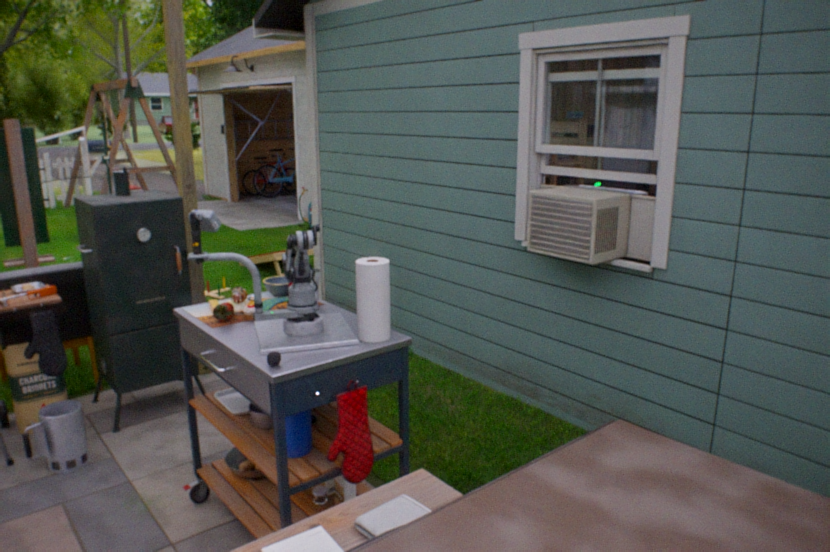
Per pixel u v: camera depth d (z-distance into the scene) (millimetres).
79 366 4354
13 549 2488
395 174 4425
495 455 3226
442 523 1157
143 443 3336
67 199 11528
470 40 3671
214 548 2525
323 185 5189
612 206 3026
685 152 2783
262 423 2447
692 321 2890
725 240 2708
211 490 2920
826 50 2287
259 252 7839
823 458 2529
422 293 4408
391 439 2383
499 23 3481
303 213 10228
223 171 12447
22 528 2620
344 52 4661
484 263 3885
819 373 2493
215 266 7125
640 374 3151
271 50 9634
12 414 3637
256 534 2358
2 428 3471
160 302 3487
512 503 1215
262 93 13529
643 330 3098
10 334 3592
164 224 3419
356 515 1470
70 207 11735
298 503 2552
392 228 4554
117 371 3409
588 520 1155
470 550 1080
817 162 2377
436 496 1544
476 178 3819
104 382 4043
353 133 4741
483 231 3847
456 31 3746
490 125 3661
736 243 2673
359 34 4484
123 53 44419
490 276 3863
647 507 1189
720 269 2746
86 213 3303
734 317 2731
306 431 2246
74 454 3052
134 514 2734
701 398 2914
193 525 2666
